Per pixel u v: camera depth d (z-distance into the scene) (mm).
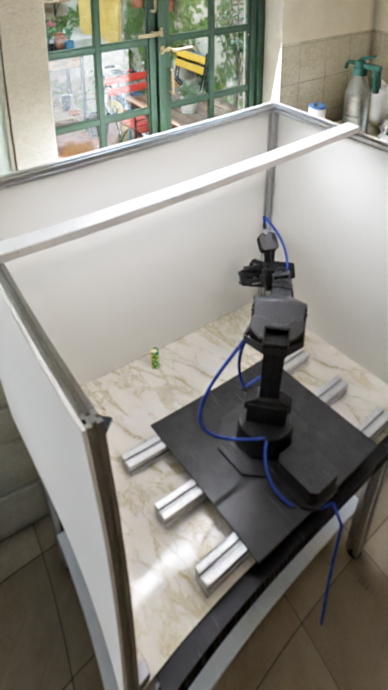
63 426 492
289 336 787
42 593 1246
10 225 981
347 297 1249
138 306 1250
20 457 1321
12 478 1325
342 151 1189
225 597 734
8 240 710
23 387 699
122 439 1044
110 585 526
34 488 1380
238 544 786
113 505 480
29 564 1311
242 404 1087
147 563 780
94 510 485
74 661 1127
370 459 968
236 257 1433
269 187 1409
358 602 1222
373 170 1120
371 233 1152
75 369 1176
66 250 1076
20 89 1060
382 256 1133
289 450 916
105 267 1153
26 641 1159
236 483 893
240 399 1112
